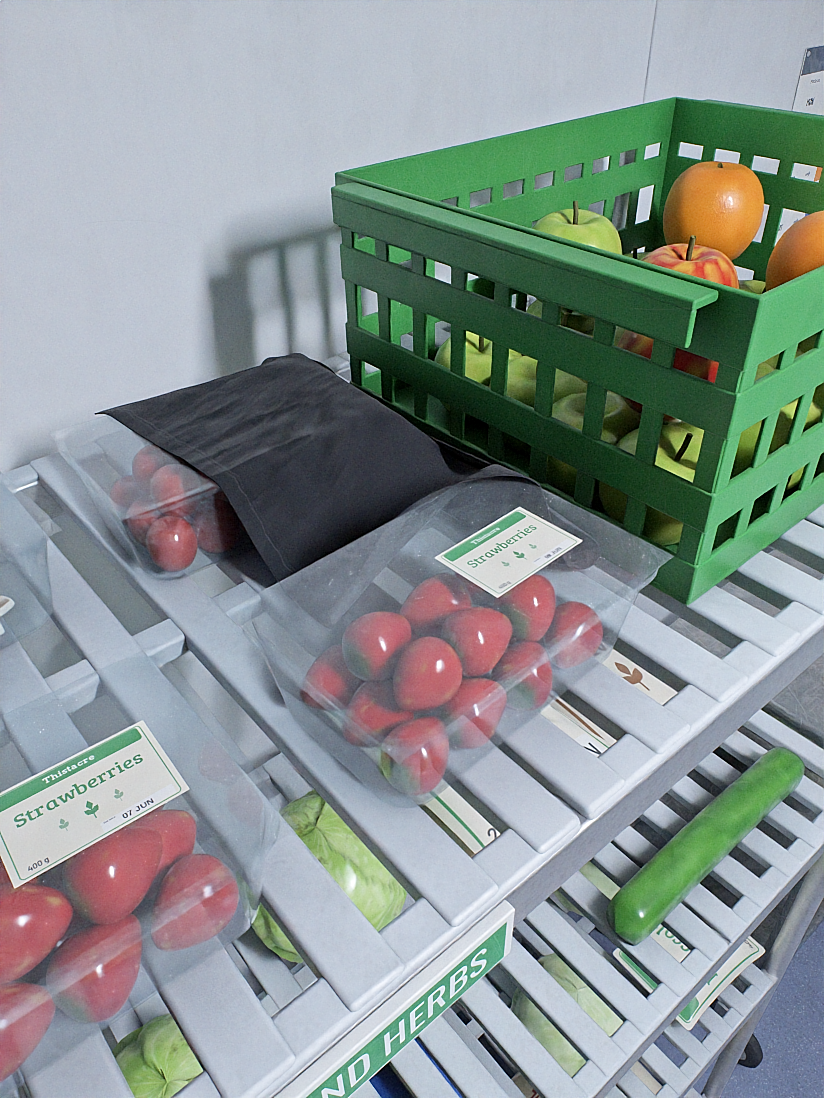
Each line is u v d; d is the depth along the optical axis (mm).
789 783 846
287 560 468
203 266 652
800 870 817
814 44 1036
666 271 378
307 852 341
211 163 619
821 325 400
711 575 455
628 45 835
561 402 520
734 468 510
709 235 645
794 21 989
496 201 630
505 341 476
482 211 625
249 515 454
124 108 563
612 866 815
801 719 1189
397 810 356
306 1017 292
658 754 379
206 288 662
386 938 314
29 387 608
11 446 620
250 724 943
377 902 700
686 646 431
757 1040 1627
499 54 739
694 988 731
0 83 512
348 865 695
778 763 853
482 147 597
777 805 867
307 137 658
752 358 368
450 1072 674
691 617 459
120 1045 621
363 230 503
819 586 466
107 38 537
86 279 599
